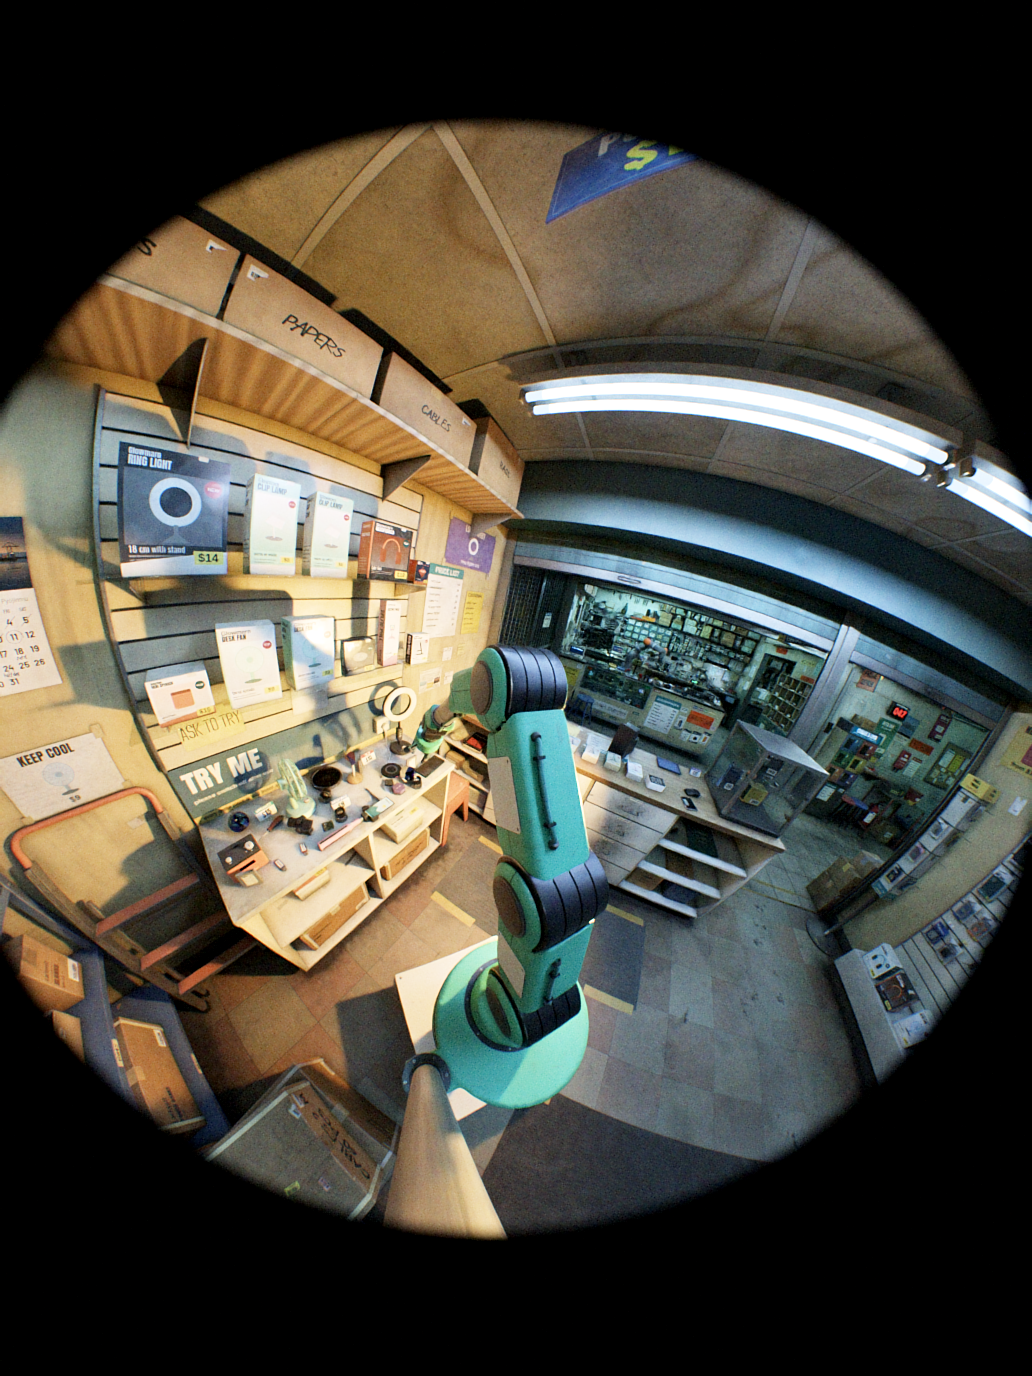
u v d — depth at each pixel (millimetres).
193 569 317
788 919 953
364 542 690
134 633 324
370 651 826
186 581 402
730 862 992
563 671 316
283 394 323
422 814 1205
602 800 1257
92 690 260
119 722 324
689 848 1106
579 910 206
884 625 594
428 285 276
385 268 219
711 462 726
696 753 3215
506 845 271
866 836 1540
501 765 285
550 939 186
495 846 1634
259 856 510
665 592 1279
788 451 459
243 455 396
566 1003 223
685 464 819
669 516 961
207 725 535
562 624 3844
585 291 258
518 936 206
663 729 3432
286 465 494
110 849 282
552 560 1590
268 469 461
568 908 203
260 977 555
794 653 3047
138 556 220
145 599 323
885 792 1428
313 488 591
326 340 263
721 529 854
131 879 321
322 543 552
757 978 668
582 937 225
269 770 760
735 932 976
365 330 400
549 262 204
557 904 202
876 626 648
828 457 373
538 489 1244
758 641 4384
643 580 1327
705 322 232
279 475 493
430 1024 494
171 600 383
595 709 3945
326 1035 457
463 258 209
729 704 5056
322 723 934
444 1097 92
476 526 1312
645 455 872
